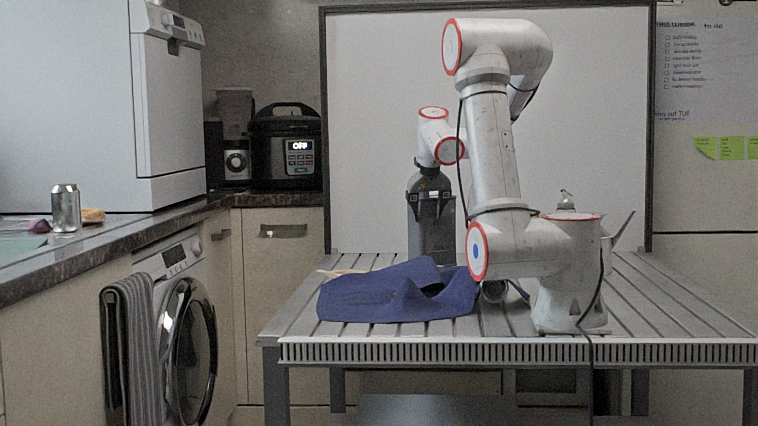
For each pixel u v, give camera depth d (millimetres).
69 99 2232
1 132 2255
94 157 2246
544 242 1536
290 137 2965
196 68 2693
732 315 1684
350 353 1554
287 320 1713
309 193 2820
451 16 2461
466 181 2513
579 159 2480
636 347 1514
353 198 2547
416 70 2487
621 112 2454
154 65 2282
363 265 2348
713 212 2588
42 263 1477
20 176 2265
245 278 2874
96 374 1700
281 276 2865
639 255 2428
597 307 1581
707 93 2547
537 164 2491
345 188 2545
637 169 2470
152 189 2254
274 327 1657
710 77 2541
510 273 1539
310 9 3346
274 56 3377
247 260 2867
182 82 2539
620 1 2399
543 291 1601
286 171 2958
